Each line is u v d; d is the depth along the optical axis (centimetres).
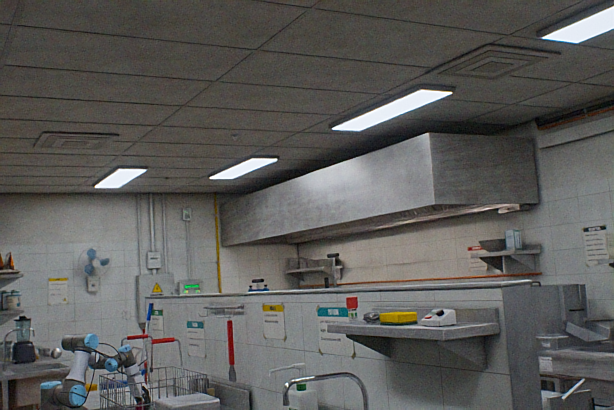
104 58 372.7
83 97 443.5
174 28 336.5
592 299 549.0
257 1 309.8
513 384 193.5
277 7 319.2
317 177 702.7
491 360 200.6
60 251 834.6
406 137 641.3
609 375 453.8
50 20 316.7
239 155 677.7
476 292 206.0
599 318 543.4
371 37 367.6
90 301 843.1
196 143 607.9
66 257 836.9
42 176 719.7
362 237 836.3
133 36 343.4
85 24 324.1
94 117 495.4
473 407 207.3
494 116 579.1
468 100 518.5
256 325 342.3
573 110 564.3
